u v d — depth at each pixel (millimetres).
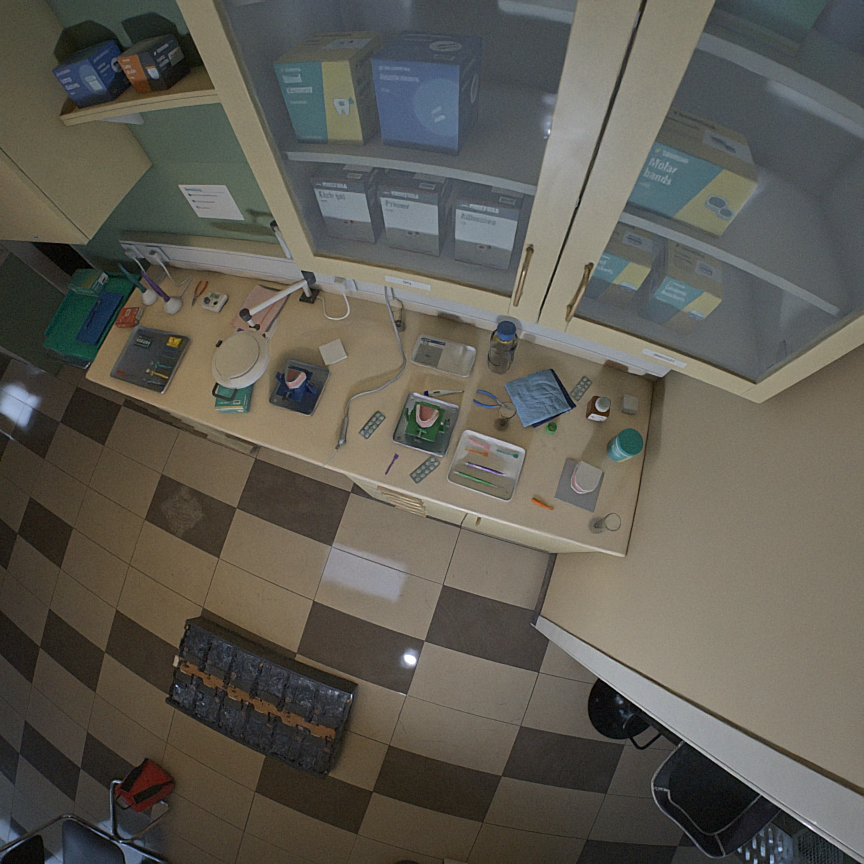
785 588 451
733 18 200
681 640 666
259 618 1862
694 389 935
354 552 1963
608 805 1524
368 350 1277
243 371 947
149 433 2173
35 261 1842
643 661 771
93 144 665
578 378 1236
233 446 1947
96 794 1489
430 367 1241
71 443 2168
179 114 689
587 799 1544
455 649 1815
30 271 1852
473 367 1251
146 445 2150
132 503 2043
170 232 1201
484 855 1464
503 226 568
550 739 1660
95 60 463
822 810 235
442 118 400
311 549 1968
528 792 1574
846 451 401
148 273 1434
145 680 1739
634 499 1120
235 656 1678
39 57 435
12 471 2115
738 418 704
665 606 775
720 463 735
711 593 630
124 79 544
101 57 470
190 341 1307
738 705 446
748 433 658
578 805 1536
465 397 1222
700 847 748
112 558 1944
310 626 1853
